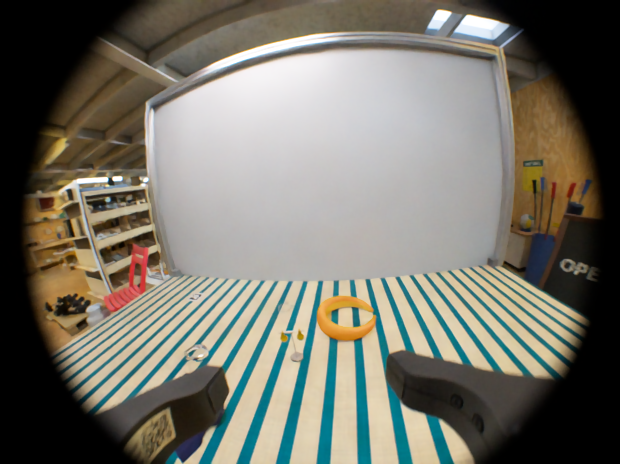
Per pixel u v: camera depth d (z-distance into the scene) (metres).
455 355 0.288
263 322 0.512
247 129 0.622
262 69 0.546
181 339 0.408
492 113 0.456
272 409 0.243
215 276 0.818
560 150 0.923
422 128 0.538
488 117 0.465
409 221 0.635
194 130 0.644
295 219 0.690
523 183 1.501
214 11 0.725
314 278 0.744
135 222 2.158
